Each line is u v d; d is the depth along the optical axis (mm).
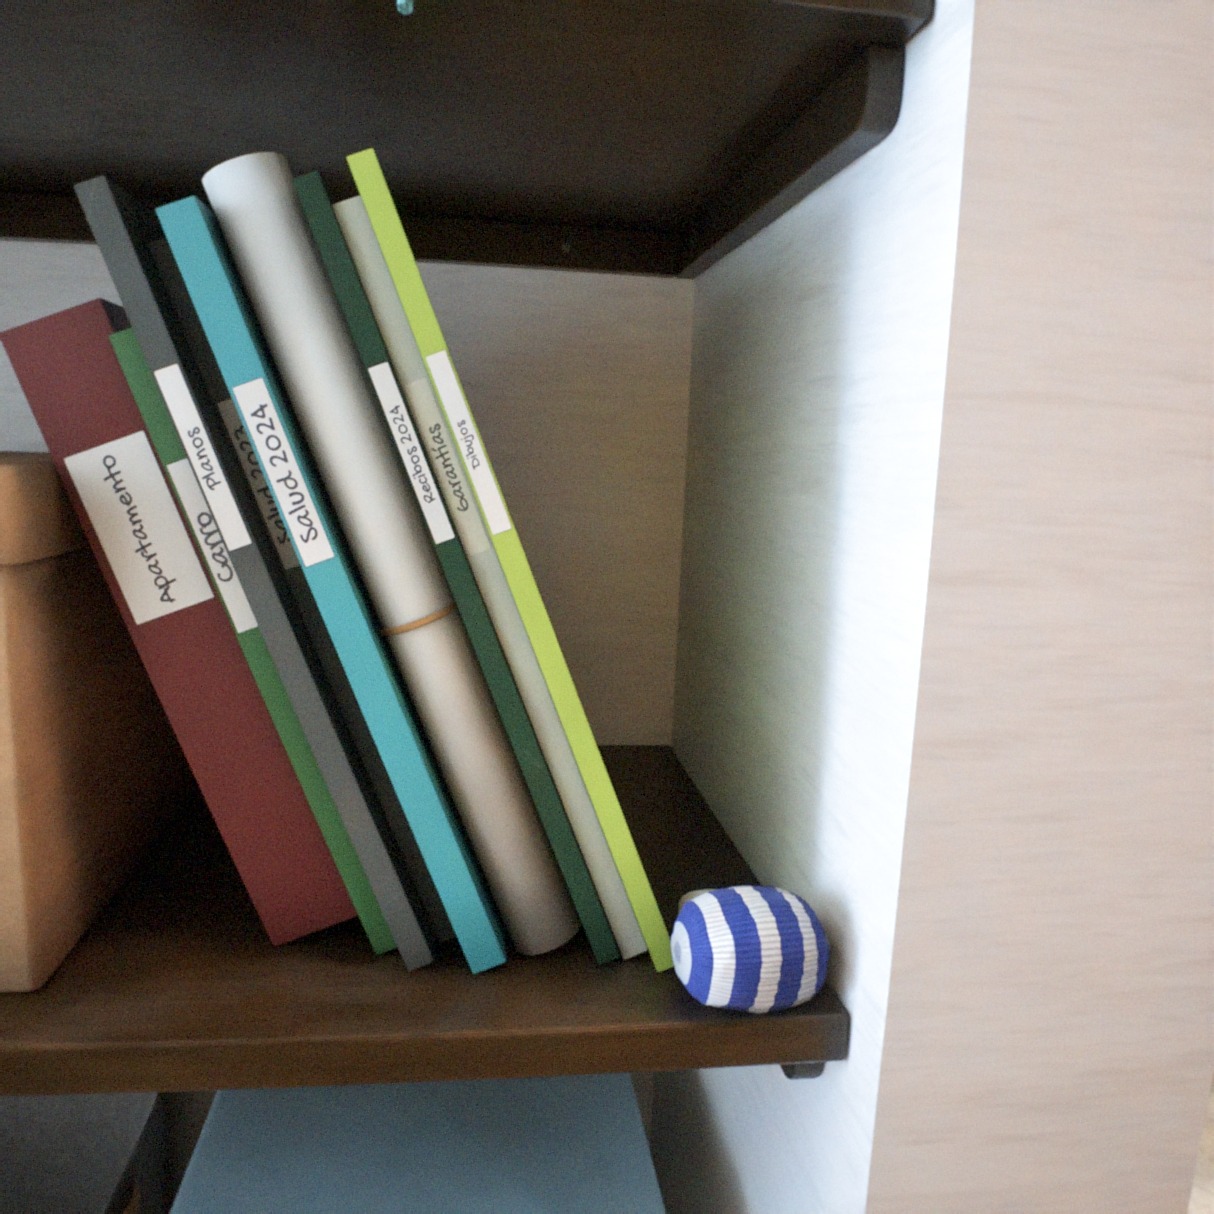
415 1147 692
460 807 522
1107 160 406
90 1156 863
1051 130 400
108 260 444
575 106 550
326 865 535
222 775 520
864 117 456
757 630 676
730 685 743
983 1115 475
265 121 592
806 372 584
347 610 480
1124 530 434
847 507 517
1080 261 411
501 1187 658
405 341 473
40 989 485
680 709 916
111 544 492
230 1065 453
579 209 788
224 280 448
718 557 785
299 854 532
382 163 676
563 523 904
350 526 487
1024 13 391
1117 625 441
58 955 504
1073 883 460
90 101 562
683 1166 867
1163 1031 482
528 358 876
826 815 540
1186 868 468
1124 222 411
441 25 448
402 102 553
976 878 453
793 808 595
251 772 521
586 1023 479
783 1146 599
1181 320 422
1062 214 407
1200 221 416
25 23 454
